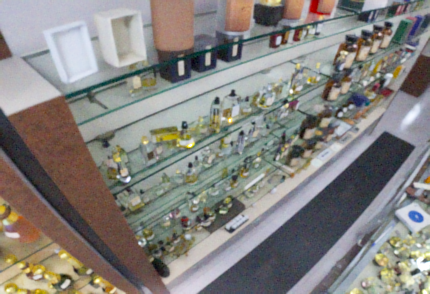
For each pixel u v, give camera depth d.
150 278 1.347
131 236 0.911
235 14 0.624
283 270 2.146
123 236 0.874
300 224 2.483
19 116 0.398
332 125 2.076
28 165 0.521
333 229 2.450
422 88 4.230
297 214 2.564
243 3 0.603
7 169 0.377
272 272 2.131
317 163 2.407
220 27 0.666
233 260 2.203
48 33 0.387
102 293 1.457
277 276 2.106
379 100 2.690
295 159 1.914
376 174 2.989
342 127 2.358
